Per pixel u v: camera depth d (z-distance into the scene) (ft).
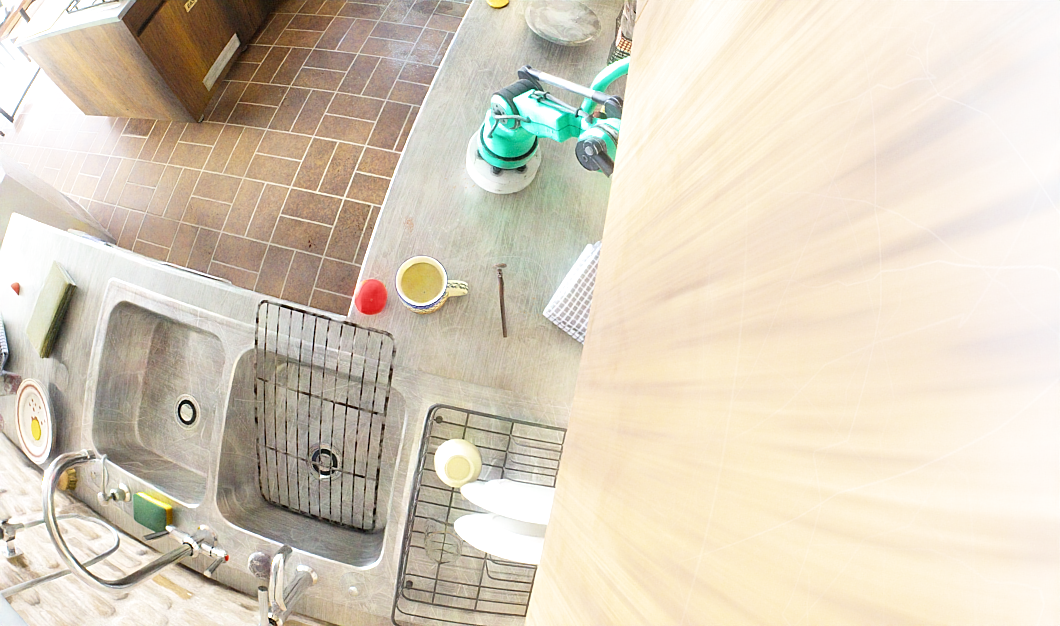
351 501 2.683
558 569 0.460
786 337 0.214
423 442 2.001
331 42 5.829
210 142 5.101
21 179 2.194
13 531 0.661
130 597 1.172
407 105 5.884
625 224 0.556
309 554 2.066
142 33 2.807
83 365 1.848
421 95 5.962
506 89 2.045
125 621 0.956
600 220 2.865
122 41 2.696
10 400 1.485
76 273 1.927
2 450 1.206
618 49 2.944
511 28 3.055
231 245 4.959
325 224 5.317
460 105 2.820
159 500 1.849
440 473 2.138
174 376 2.513
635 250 0.496
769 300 0.236
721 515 0.223
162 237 4.696
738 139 0.306
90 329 1.912
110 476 1.760
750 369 0.239
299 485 2.616
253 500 2.403
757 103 0.283
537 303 2.667
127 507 1.754
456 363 2.497
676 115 0.451
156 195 4.753
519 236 2.724
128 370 2.239
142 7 2.564
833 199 0.193
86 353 1.872
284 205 5.230
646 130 0.552
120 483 1.778
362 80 5.813
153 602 1.271
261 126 5.335
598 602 0.333
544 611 0.458
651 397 0.363
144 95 3.912
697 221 0.354
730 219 0.300
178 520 1.866
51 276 1.732
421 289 2.514
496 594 2.266
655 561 0.273
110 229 4.445
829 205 0.196
